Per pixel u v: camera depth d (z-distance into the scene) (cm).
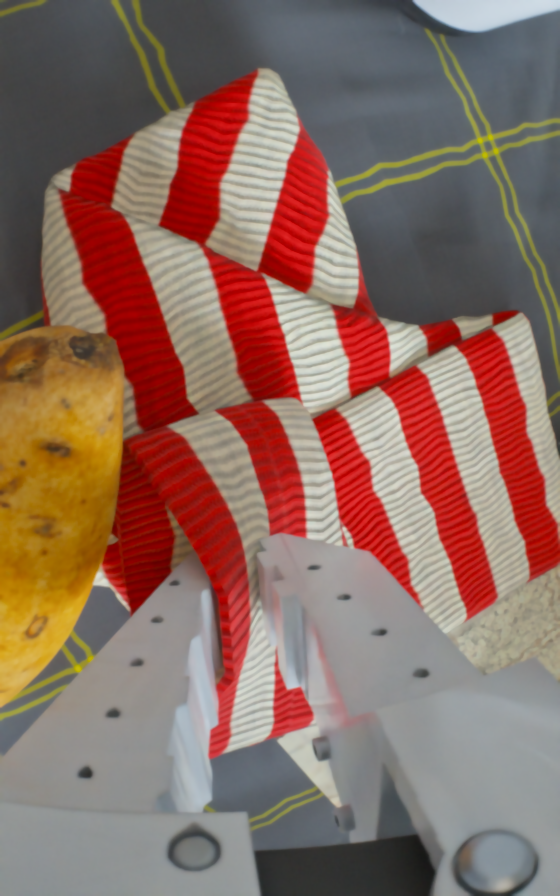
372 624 8.0
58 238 10.6
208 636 9.4
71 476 7.9
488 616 16.6
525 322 14.2
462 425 14.7
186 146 11.4
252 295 11.9
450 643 7.3
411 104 13.7
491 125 14.5
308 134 13.0
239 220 11.9
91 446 7.9
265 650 11.2
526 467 15.4
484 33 13.9
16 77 10.7
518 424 15.0
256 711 11.5
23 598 8.0
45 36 10.7
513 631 17.1
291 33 12.4
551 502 15.7
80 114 11.4
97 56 11.2
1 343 7.9
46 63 10.9
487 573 15.7
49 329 8.0
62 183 10.9
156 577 11.8
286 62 12.5
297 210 12.0
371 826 5.8
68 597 8.7
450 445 14.8
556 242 15.7
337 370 13.2
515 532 15.7
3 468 7.3
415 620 7.9
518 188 15.0
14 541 7.6
